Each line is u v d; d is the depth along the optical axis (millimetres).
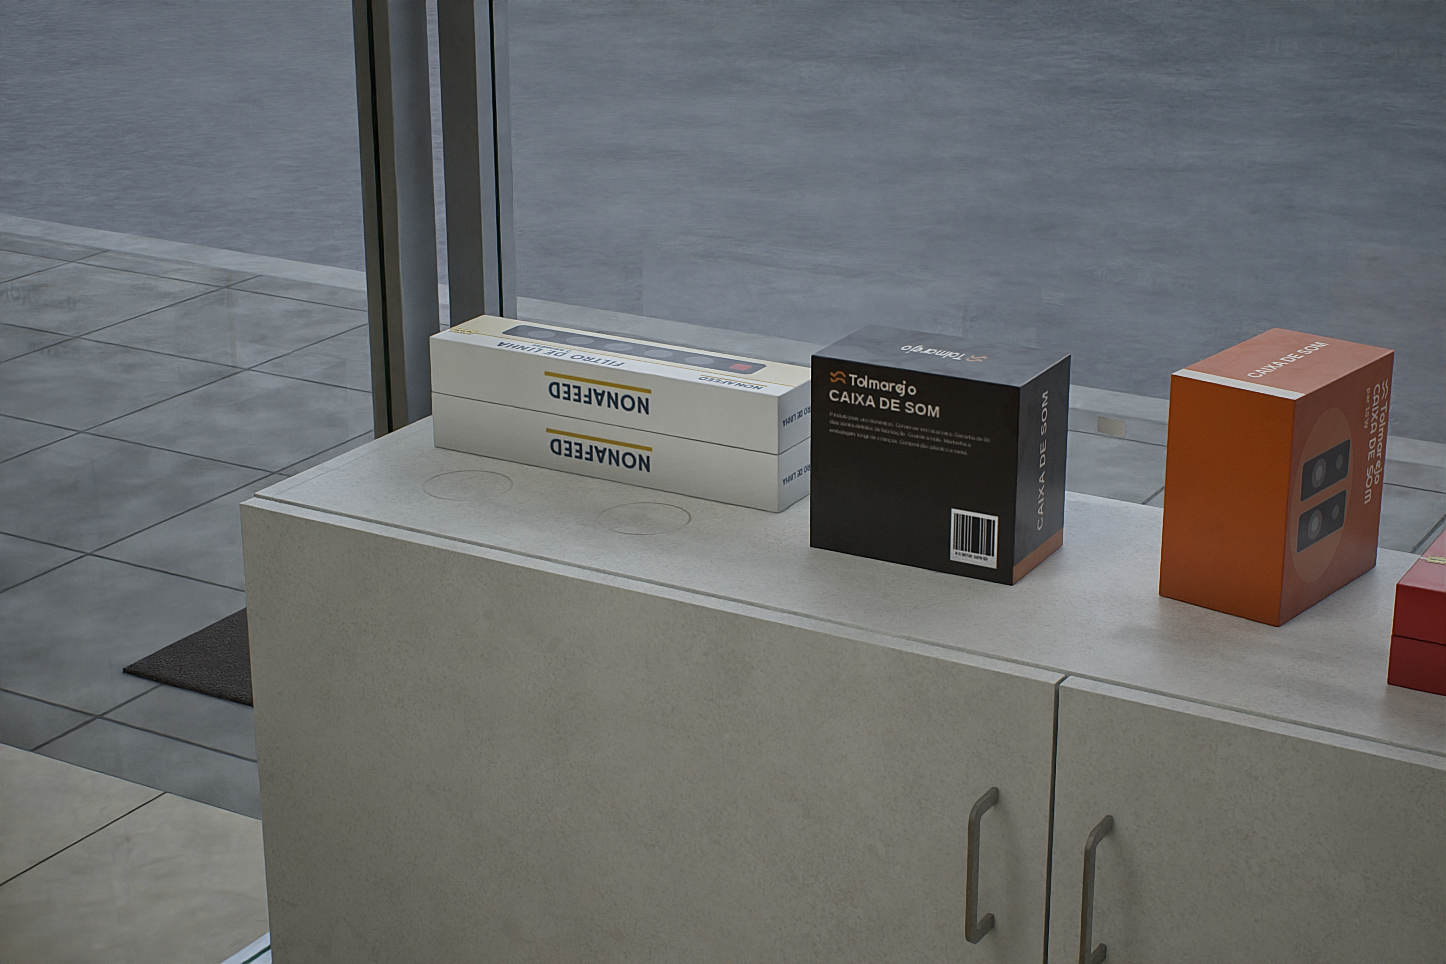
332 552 1974
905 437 1840
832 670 1764
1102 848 1694
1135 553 1894
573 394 2044
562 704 1899
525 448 2085
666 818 1879
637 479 2036
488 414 2094
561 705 1900
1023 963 1753
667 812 1877
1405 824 1576
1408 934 1597
